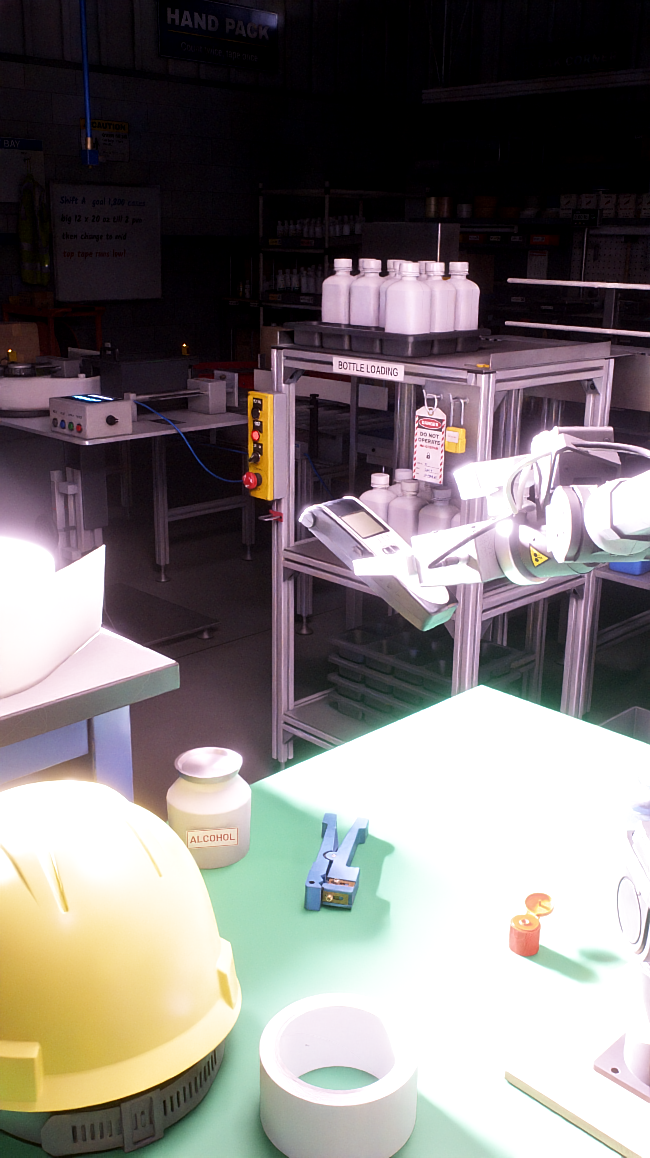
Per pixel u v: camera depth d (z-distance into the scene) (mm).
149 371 3643
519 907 928
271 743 3026
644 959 677
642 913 673
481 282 7404
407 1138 687
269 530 5182
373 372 2283
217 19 8546
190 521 5321
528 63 10385
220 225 8996
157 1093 681
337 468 3775
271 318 9596
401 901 934
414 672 2493
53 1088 654
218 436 4017
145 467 6510
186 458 6788
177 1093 723
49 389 3573
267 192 7824
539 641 2983
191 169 8680
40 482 4040
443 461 2158
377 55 9824
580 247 7337
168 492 5901
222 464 6630
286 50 9082
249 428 2511
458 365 2158
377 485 2495
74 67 7805
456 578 957
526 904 896
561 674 3534
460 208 7728
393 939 884
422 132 10394
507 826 1055
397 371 2236
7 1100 655
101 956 665
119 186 8252
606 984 818
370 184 10041
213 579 4441
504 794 1115
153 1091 679
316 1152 662
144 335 8715
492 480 944
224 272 9129
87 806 734
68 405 3229
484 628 2277
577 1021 779
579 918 915
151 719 3163
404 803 1095
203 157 8734
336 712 2732
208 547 4889
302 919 908
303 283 7778
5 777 1094
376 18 9720
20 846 696
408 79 10120
